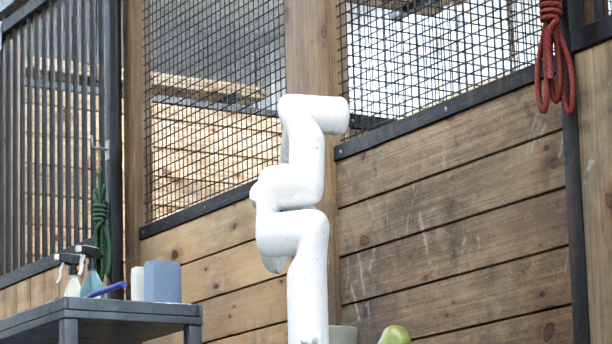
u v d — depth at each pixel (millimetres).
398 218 4758
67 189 6609
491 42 10336
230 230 5599
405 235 4723
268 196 3970
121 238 6209
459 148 4528
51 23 6860
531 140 4275
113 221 6203
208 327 5689
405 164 4744
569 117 4002
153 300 5111
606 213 3878
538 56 4037
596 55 3940
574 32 4004
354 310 4924
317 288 3888
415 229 4683
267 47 12500
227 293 5614
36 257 6839
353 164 4977
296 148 3979
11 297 7019
